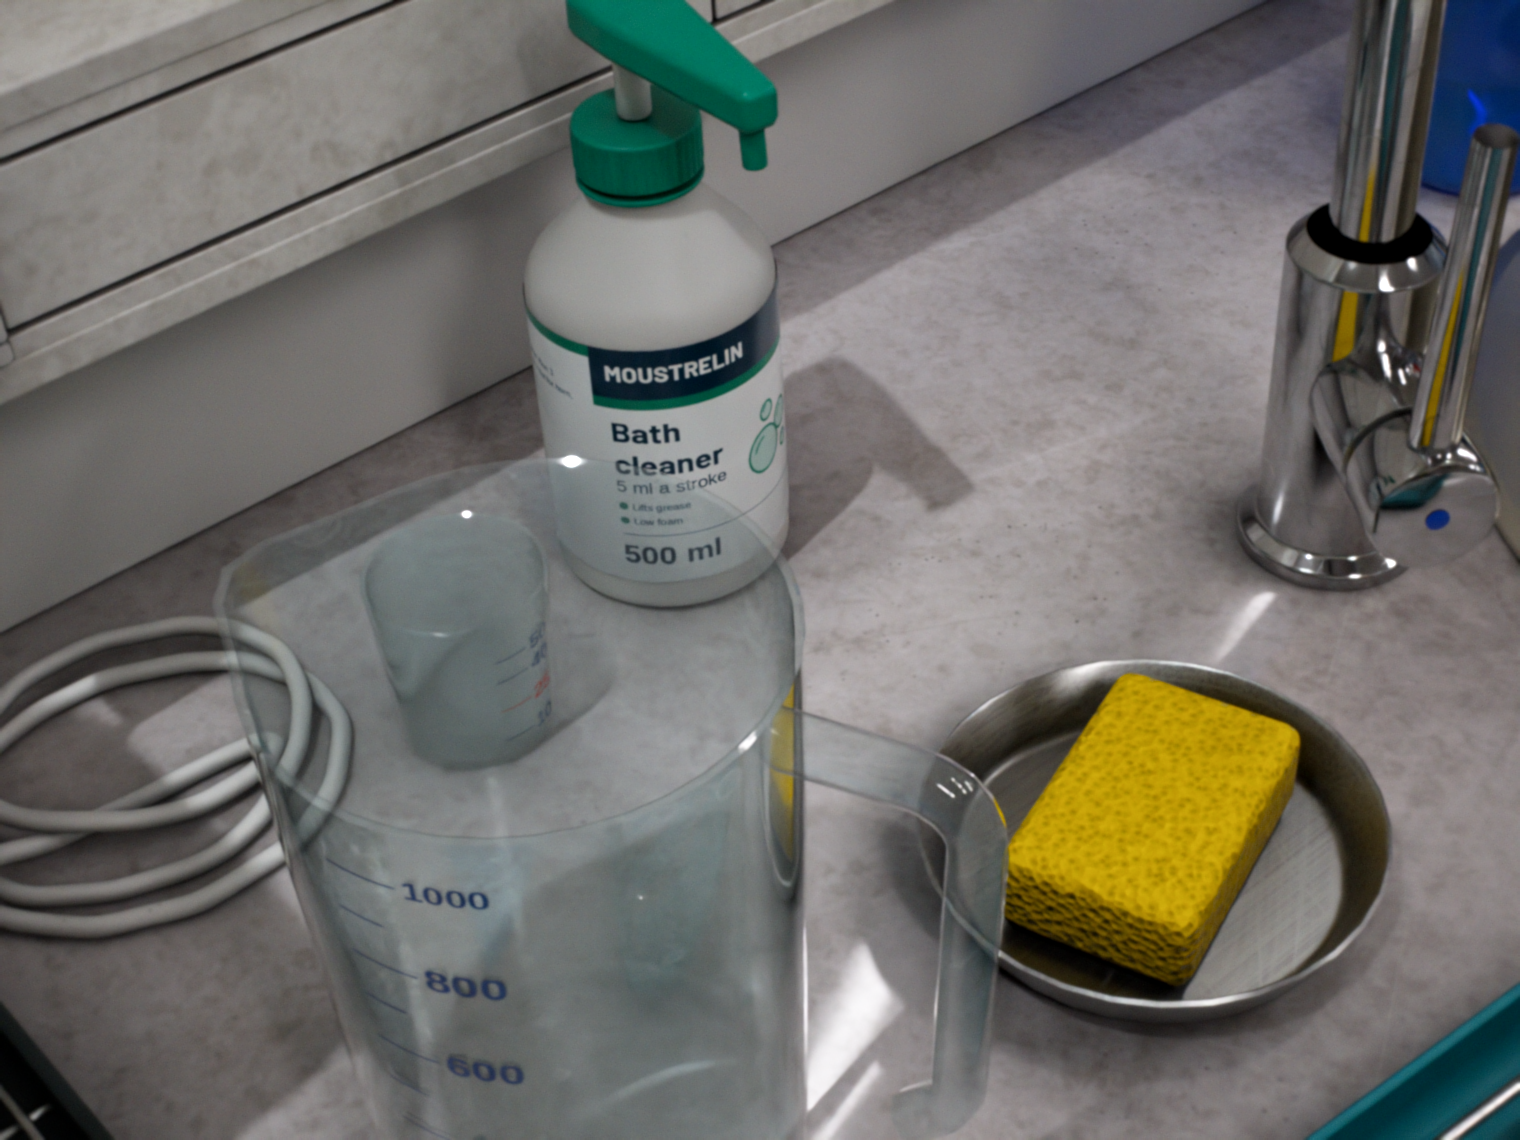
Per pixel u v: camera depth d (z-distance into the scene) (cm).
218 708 64.7
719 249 61.2
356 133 60.3
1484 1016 52.3
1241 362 74.6
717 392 62.2
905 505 70.0
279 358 69.3
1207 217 81.1
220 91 57.0
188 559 69.7
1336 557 66.0
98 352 58.2
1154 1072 53.8
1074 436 72.1
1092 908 54.6
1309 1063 53.8
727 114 54.5
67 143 54.9
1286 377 63.5
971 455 71.6
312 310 69.2
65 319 57.2
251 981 57.2
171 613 67.9
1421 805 59.7
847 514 69.8
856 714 63.3
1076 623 65.6
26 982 57.5
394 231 69.8
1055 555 67.9
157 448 68.0
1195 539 68.1
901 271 79.5
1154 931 53.9
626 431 62.5
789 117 78.4
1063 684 61.6
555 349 62.0
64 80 54.0
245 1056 55.5
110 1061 55.5
